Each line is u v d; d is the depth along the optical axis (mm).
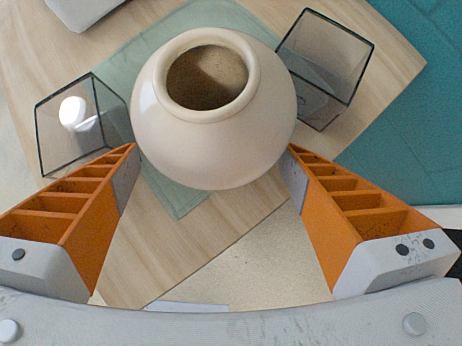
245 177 115
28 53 309
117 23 299
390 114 408
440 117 297
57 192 90
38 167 273
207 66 158
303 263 1032
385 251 57
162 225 250
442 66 241
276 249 1052
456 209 344
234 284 1040
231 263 1056
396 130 419
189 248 245
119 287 243
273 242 1058
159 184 257
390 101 254
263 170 118
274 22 280
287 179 126
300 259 1036
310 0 283
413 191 475
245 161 106
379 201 88
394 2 242
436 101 287
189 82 166
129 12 300
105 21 302
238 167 107
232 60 151
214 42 103
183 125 99
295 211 1072
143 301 239
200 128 98
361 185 96
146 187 258
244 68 154
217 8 288
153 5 299
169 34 286
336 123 254
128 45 289
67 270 58
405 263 52
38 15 324
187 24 287
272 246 1055
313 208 94
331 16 277
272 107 102
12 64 310
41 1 331
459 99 244
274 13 282
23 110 290
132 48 287
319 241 87
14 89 299
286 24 278
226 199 250
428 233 61
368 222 76
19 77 302
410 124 372
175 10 292
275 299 1014
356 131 251
